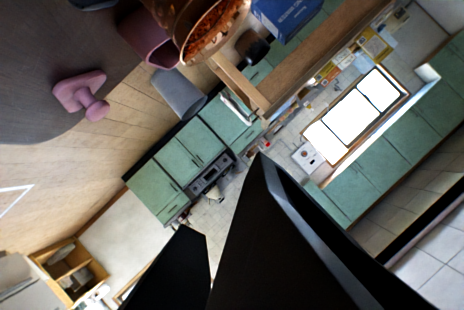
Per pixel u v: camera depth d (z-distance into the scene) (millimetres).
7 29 279
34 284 2892
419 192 3739
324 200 4081
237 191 4500
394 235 3395
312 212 79
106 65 434
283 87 1988
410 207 3616
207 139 3972
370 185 4054
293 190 87
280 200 54
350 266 67
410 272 2716
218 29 343
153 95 2772
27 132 420
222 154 3997
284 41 2148
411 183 4098
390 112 4399
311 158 4288
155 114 3189
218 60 2002
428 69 4108
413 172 4326
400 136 4040
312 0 2028
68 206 3420
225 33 344
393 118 4235
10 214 2510
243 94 2649
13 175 2085
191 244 109
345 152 4434
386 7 1989
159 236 4560
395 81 4401
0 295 2523
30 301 2734
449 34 4366
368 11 1966
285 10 2042
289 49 3931
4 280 2689
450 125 4009
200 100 2624
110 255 4594
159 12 287
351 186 4065
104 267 4597
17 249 3282
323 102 4451
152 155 4061
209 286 103
